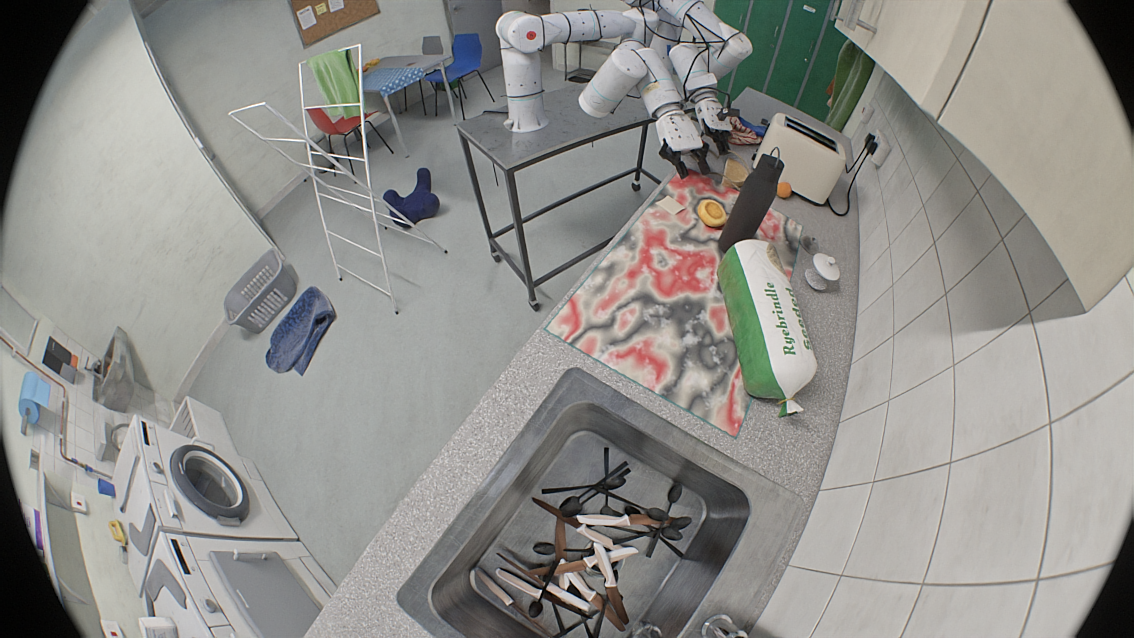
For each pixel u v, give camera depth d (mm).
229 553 550
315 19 1499
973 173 263
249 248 1599
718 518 541
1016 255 162
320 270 1863
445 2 2461
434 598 391
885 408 393
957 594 90
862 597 211
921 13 89
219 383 1417
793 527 427
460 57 2550
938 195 384
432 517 450
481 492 472
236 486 889
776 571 394
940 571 130
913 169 507
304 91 1933
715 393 556
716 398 551
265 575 629
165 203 835
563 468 652
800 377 452
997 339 185
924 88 107
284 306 1710
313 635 297
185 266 1138
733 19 1738
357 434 1357
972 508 136
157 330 1018
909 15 112
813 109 1947
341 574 1006
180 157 808
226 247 1413
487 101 2983
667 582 525
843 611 221
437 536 435
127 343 722
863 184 864
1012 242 170
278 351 1547
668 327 620
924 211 437
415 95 3068
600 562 517
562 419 562
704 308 642
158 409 1001
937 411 265
